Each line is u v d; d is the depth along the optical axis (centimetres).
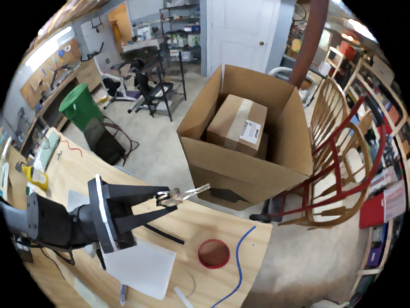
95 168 36.3
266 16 84.7
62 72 123.4
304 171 34.2
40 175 27.2
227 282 22.5
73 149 40.3
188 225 29.6
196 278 23.2
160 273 19.5
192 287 21.9
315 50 32.1
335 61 204.6
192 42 189.6
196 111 45.5
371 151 96.3
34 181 21.8
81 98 109.6
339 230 90.3
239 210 109.0
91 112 138.0
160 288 17.6
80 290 13.2
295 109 50.0
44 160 35.5
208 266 23.4
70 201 27.5
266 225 28.9
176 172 132.2
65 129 175.1
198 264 25.1
